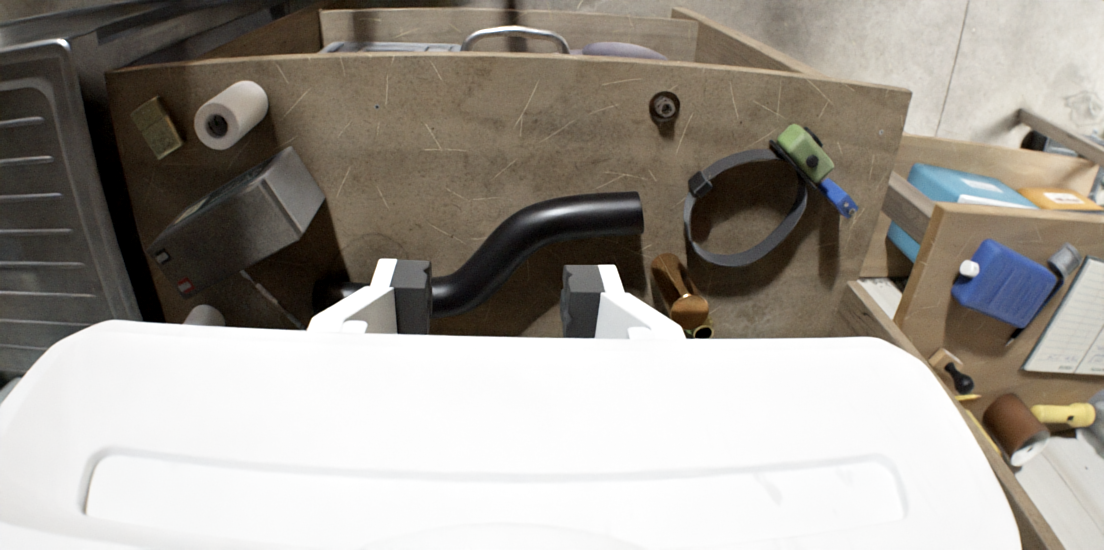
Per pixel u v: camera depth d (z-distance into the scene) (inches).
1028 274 25.58
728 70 21.77
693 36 46.02
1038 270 25.57
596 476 3.79
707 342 5.10
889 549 3.24
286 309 25.50
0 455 2.86
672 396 4.44
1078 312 28.83
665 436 4.08
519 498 3.65
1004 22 54.32
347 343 4.66
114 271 22.99
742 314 27.75
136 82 19.79
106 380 3.90
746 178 24.15
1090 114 60.52
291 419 3.89
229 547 2.90
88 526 2.78
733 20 53.68
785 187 24.49
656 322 5.80
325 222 23.66
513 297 26.22
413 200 23.52
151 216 22.71
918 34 54.97
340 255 24.49
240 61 20.00
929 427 4.22
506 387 4.39
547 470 3.75
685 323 22.05
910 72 57.14
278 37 34.84
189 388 3.99
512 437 3.98
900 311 28.31
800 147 22.04
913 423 4.27
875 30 54.66
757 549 3.28
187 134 21.14
